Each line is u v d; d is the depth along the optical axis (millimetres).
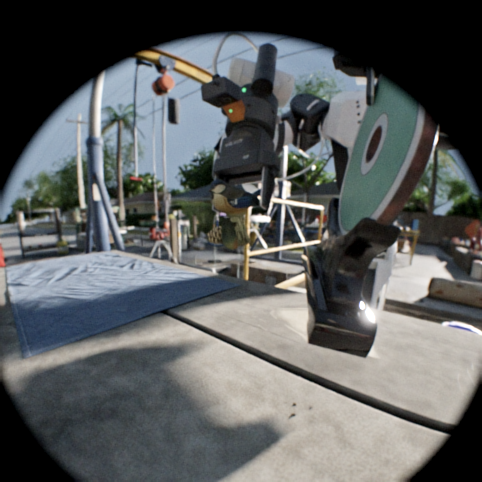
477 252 5085
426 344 246
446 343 245
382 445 128
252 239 6594
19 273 535
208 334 282
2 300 346
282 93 367
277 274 3744
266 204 340
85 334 255
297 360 221
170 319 306
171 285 455
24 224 5350
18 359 196
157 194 7370
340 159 600
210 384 187
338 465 118
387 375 196
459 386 171
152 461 119
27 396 152
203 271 584
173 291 418
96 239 1884
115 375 191
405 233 5077
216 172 375
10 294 372
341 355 230
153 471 113
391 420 147
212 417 154
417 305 2581
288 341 256
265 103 334
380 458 119
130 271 566
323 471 115
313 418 153
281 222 4264
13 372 175
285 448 131
